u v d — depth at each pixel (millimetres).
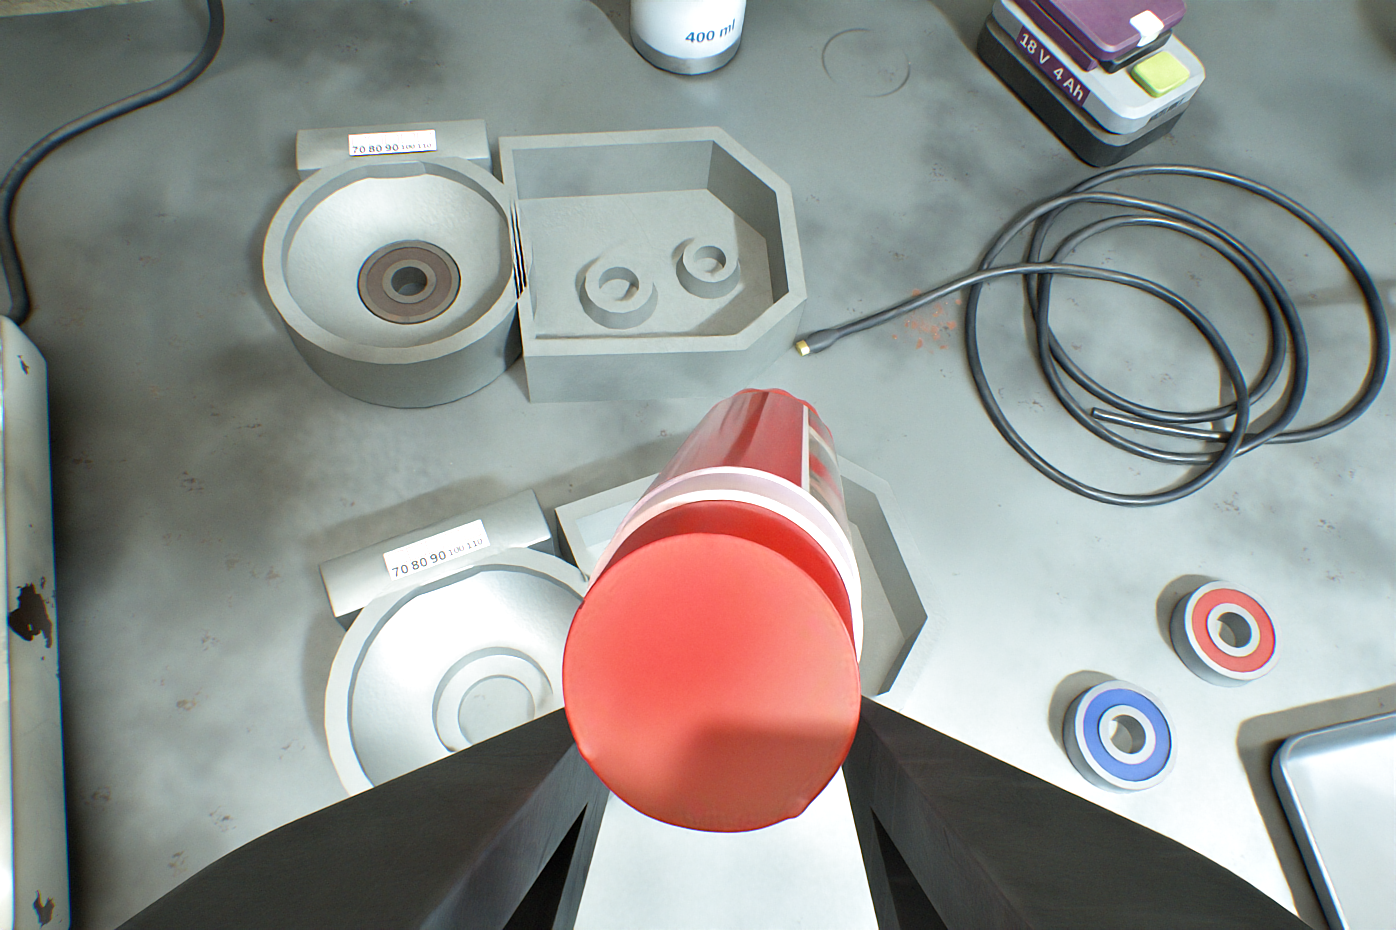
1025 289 576
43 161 543
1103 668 491
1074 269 572
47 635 416
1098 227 592
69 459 480
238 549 471
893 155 605
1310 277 600
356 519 482
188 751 434
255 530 475
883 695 429
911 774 107
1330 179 633
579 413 516
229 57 583
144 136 556
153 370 502
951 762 111
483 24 612
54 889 377
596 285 526
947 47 644
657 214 562
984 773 107
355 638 416
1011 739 473
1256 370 570
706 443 162
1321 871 444
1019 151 616
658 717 109
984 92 632
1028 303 572
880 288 566
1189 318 579
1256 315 585
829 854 444
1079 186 602
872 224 583
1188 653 489
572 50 611
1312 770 479
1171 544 521
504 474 499
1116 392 554
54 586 431
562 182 549
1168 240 600
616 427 515
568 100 596
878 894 122
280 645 456
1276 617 511
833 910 436
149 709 439
